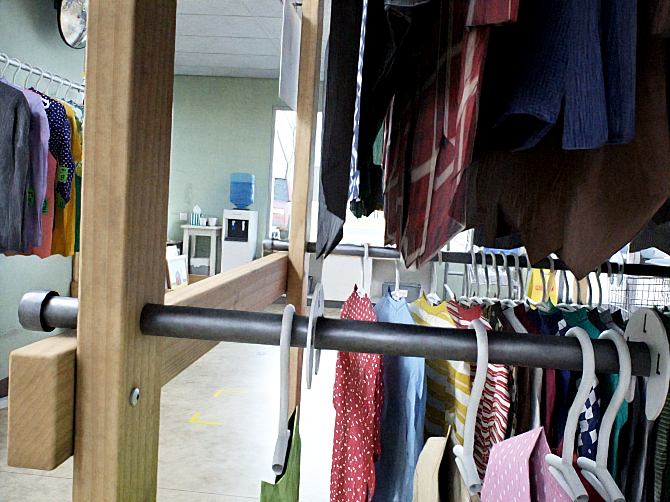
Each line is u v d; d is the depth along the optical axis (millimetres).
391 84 416
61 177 2598
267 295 1232
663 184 262
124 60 465
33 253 2562
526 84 282
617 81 230
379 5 441
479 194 522
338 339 496
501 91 309
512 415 1254
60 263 3749
